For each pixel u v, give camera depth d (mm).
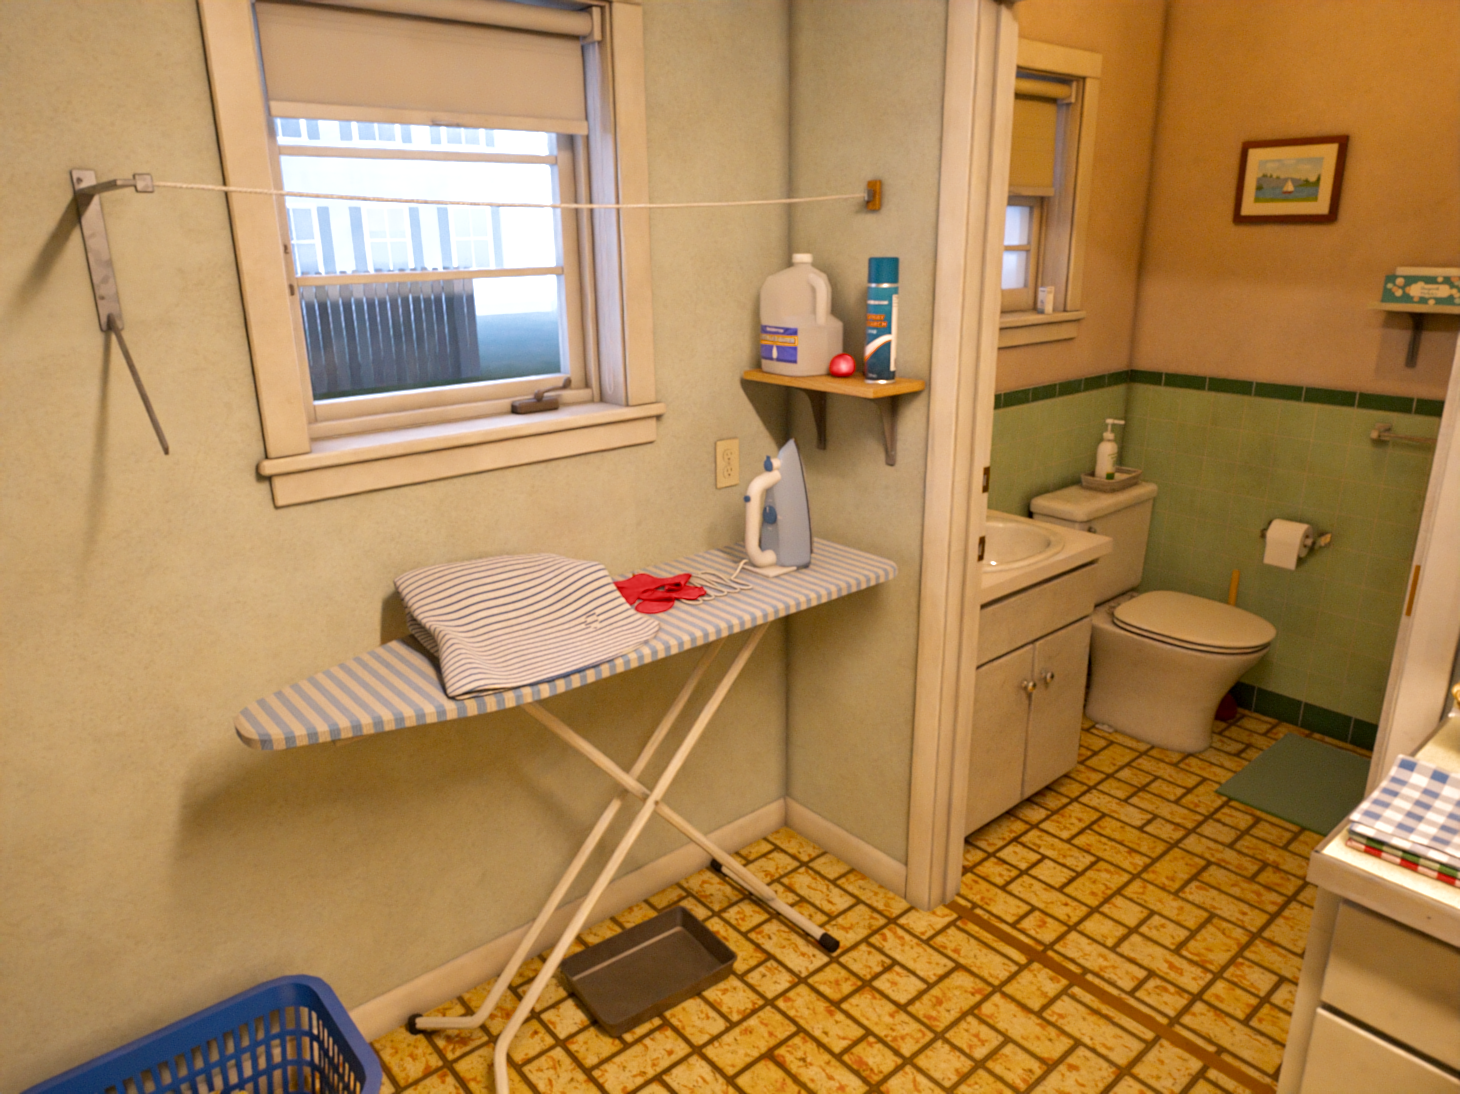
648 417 2179
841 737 2567
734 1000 2175
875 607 2377
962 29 1870
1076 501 3163
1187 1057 2006
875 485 2296
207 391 1609
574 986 2151
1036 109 2947
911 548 2252
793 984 2219
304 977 1878
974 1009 2140
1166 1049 2027
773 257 2329
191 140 1516
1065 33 2858
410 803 2023
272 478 1695
